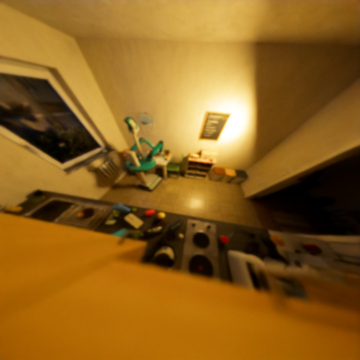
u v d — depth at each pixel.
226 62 1.009
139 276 0.110
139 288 0.089
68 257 0.123
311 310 0.108
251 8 0.576
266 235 0.807
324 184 2.111
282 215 1.873
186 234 0.820
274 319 0.082
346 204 1.772
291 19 0.628
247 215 1.832
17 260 0.096
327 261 0.585
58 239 0.194
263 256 0.721
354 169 1.781
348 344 0.070
